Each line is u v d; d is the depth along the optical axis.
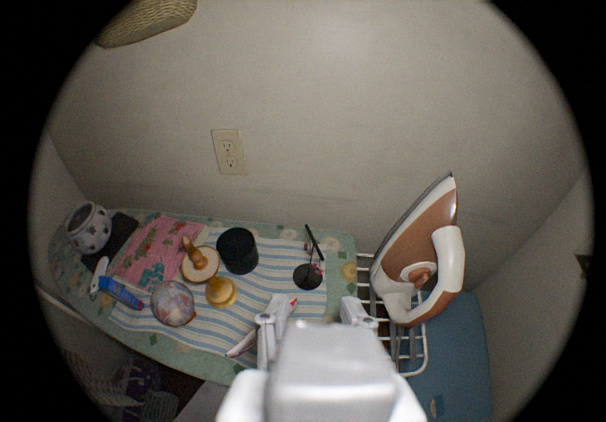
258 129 0.386
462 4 0.158
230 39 0.254
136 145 0.417
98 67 0.244
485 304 0.703
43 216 0.387
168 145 0.419
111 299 0.325
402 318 0.315
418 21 0.204
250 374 0.052
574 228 0.314
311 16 0.225
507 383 0.420
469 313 0.609
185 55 0.268
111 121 0.358
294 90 0.324
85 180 0.525
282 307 0.125
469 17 0.170
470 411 0.370
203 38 0.248
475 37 0.192
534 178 0.351
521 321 0.473
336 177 0.455
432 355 0.523
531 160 0.321
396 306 0.362
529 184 0.368
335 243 0.471
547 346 0.321
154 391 0.711
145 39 0.228
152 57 0.260
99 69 0.248
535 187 0.368
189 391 0.822
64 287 0.306
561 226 0.369
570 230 0.330
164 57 0.265
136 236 0.445
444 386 0.447
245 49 0.269
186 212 0.596
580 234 0.289
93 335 0.600
